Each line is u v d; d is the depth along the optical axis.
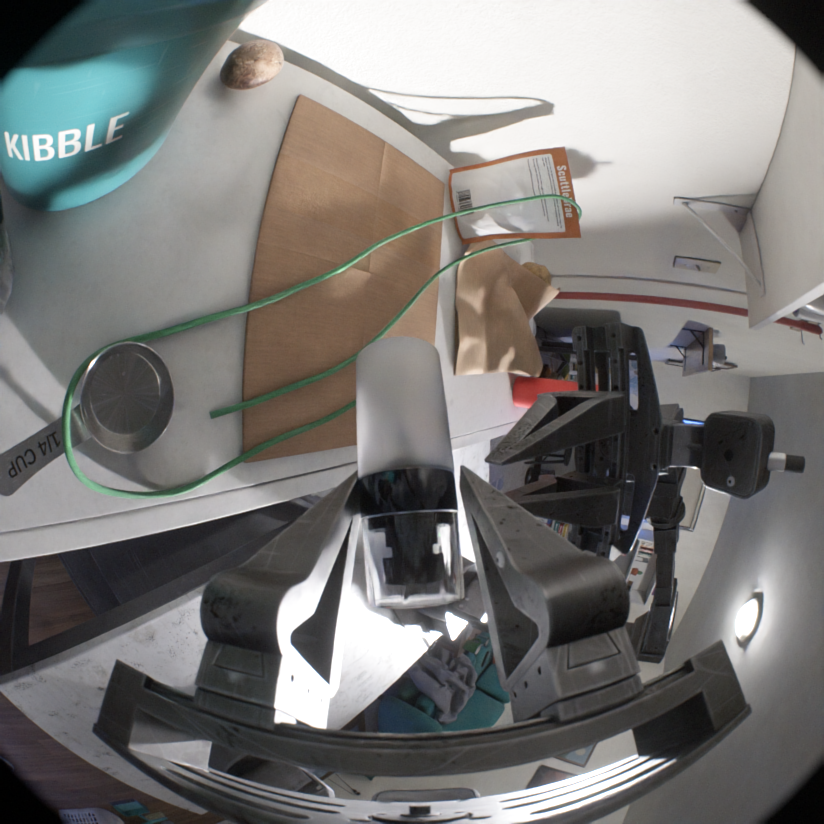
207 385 0.181
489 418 0.504
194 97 0.106
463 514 0.667
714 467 0.141
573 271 0.773
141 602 0.224
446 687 1.891
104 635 0.164
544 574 0.062
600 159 0.282
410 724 1.583
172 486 0.168
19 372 0.077
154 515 0.159
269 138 0.165
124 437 0.135
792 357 0.836
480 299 0.423
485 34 0.127
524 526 0.085
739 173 0.167
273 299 0.199
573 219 0.288
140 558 0.522
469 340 0.410
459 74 0.188
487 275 0.430
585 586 0.055
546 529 0.082
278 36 0.117
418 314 0.328
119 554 0.479
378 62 0.173
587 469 0.194
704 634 1.725
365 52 0.158
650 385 0.167
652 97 0.138
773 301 0.215
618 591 0.053
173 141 0.113
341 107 0.200
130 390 0.139
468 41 0.139
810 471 0.864
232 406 0.192
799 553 0.778
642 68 0.107
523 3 0.080
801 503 0.905
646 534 2.827
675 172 0.241
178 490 0.168
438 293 0.357
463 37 0.135
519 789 1.310
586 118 0.213
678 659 2.027
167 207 0.130
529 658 0.059
